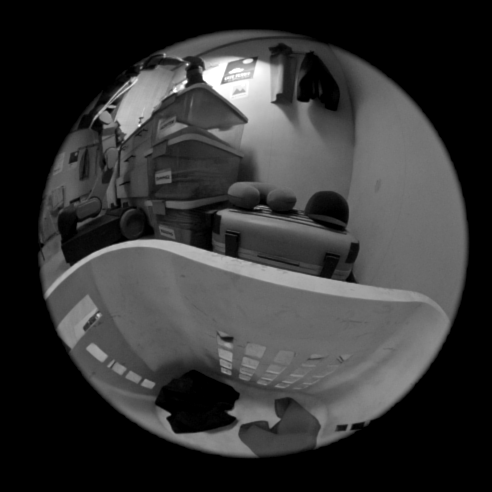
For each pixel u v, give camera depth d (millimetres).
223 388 129
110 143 315
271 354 105
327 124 499
